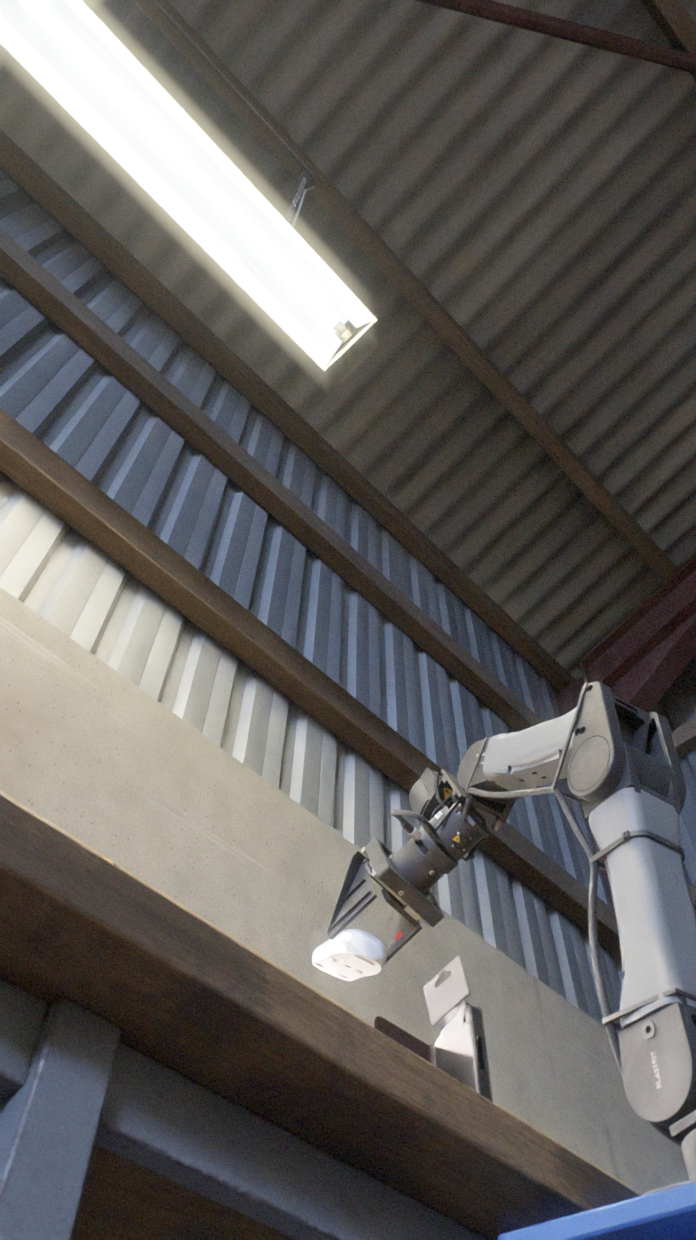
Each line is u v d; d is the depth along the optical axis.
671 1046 0.595
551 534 4.505
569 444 4.325
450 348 4.061
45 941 0.432
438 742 3.174
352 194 3.717
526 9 3.547
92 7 3.343
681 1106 0.567
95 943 0.431
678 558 4.634
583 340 4.126
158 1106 0.467
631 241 3.949
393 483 4.249
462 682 3.696
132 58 1.946
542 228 3.887
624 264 4.023
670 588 4.455
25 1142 0.396
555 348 4.105
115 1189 0.567
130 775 1.601
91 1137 0.420
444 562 4.301
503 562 4.489
